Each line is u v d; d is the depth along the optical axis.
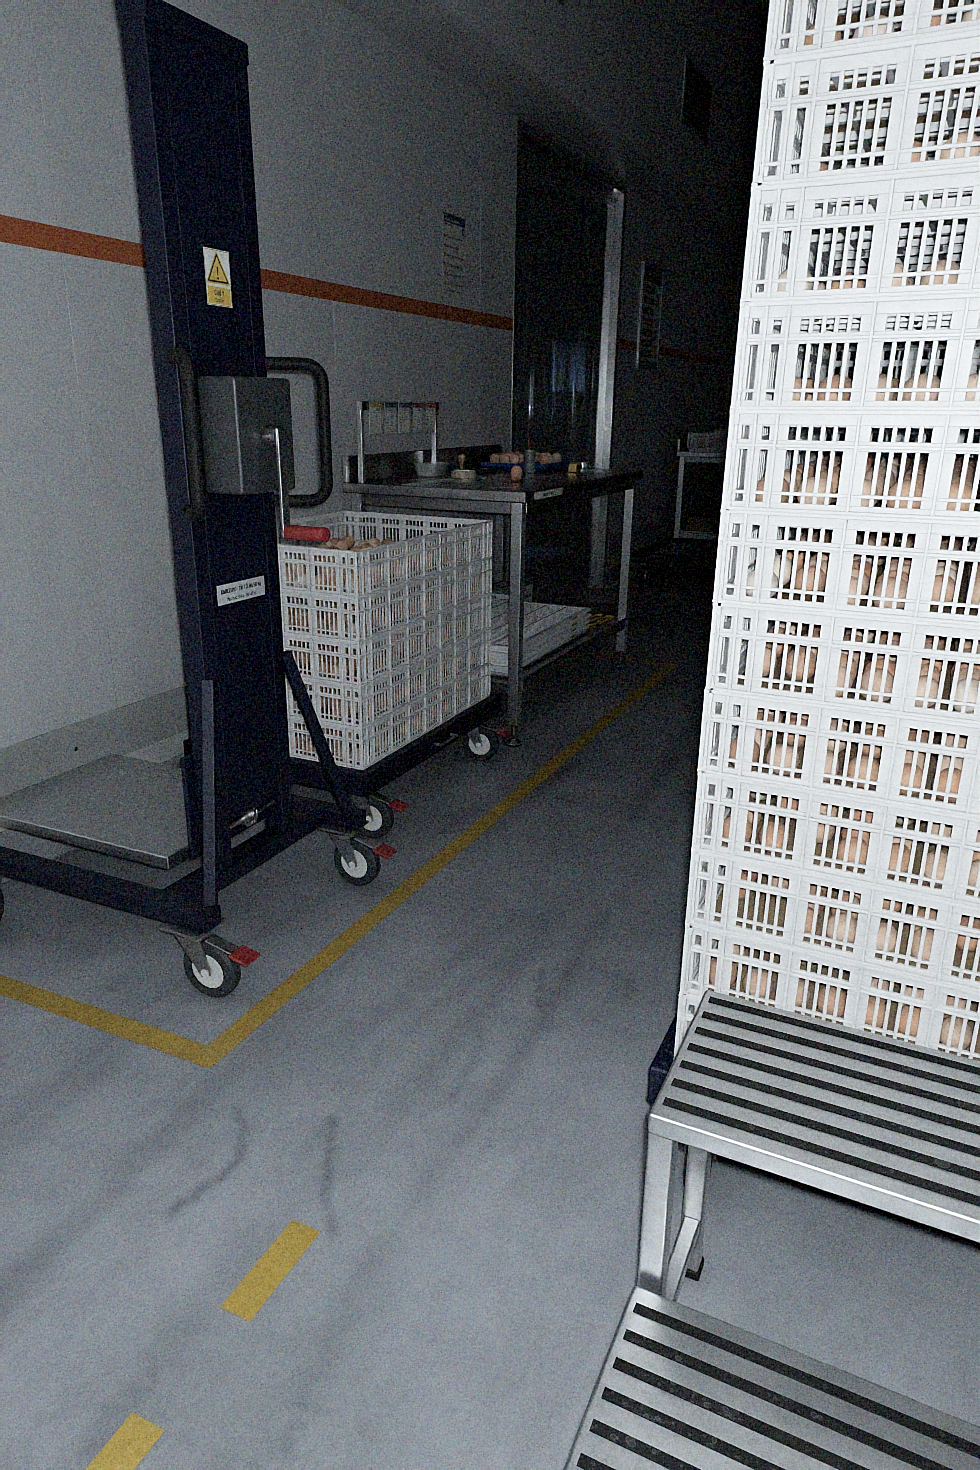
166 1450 1.144
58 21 2.279
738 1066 1.112
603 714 3.821
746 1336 1.040
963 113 1.223
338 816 2.388
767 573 1.210
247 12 2.805
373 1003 1.970
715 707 1.318
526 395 9.406
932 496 1.109
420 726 2.874
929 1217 0.930
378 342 3.633
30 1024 1.897
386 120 3.480
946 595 1.211
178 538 1.871
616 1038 1.871
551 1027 1.901
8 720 2.417
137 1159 1.566
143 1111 1.670
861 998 1.318
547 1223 1.452
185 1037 1.861
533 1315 1.309
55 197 2.330
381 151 3.479
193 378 1.666
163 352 1.763
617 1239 1.427
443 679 2.961
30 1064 1.785
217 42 1.735
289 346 3.174
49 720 2.528
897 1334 1.294
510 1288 1.347
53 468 2.428
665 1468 0.914
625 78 4.650
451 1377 1.227
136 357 2.613
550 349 9.178
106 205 2.462
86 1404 1.194
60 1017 1.919
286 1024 1.901
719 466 8.882
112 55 2.420
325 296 3.305
